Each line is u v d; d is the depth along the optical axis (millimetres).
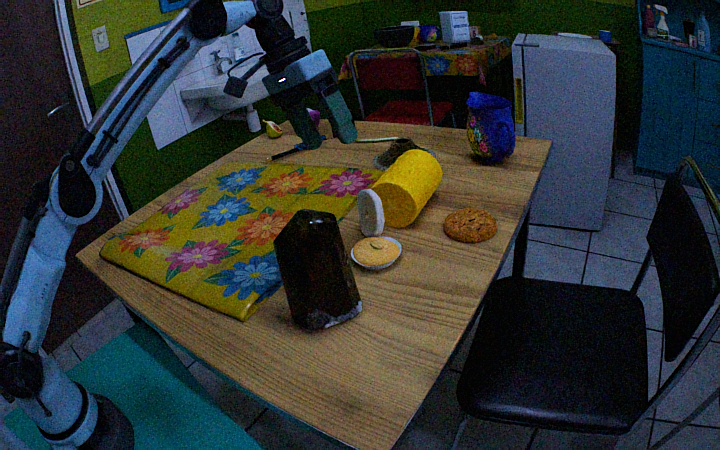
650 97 1746
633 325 702
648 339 1111
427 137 963
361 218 649
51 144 1405
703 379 867
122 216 1774
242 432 490
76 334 1616
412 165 657
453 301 495
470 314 471
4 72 1096
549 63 1393
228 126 2188
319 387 415
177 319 540
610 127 1402
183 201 872
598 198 1592
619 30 1953
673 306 480
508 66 2591
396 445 348
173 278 603
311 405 396
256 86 1800
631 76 2071
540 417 599
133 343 664
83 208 365
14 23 1054
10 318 330
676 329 436
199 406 533
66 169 330
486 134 752
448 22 2172
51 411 356
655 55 1595
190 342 498
